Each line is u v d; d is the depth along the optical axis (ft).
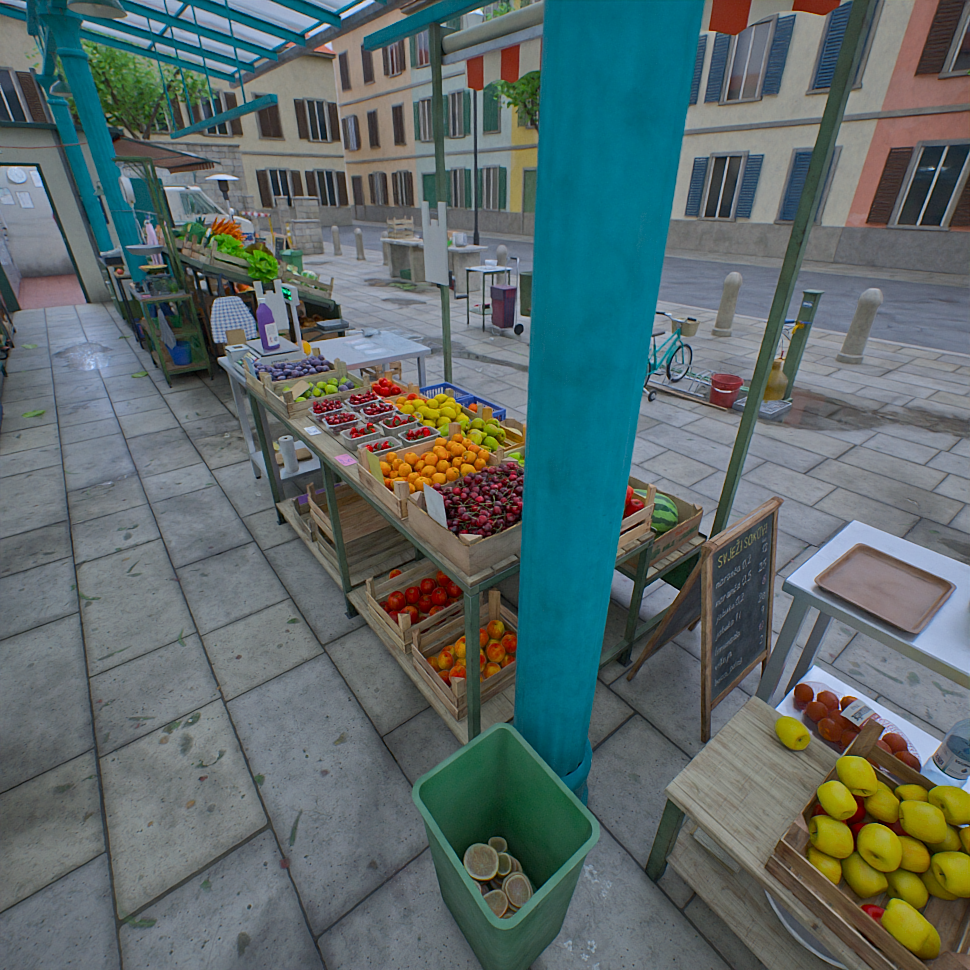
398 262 37.997
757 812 3.997
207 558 8.990
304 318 17.351
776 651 4.973
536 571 3.650
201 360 16.952
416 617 6.666
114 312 27.151
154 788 5.530
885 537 5.129
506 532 4.302
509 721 5.741
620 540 5.618
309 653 7.145
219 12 19.187
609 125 2.252
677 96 2.255
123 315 23.863
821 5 4.876
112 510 10.337
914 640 3.953
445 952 4.341
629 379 2.881
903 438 13.384
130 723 6.204
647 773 5.677
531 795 4.318
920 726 6.178
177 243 17.131
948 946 3.276
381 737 6.048
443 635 6.462
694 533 6.980
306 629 7.536
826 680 5.976
